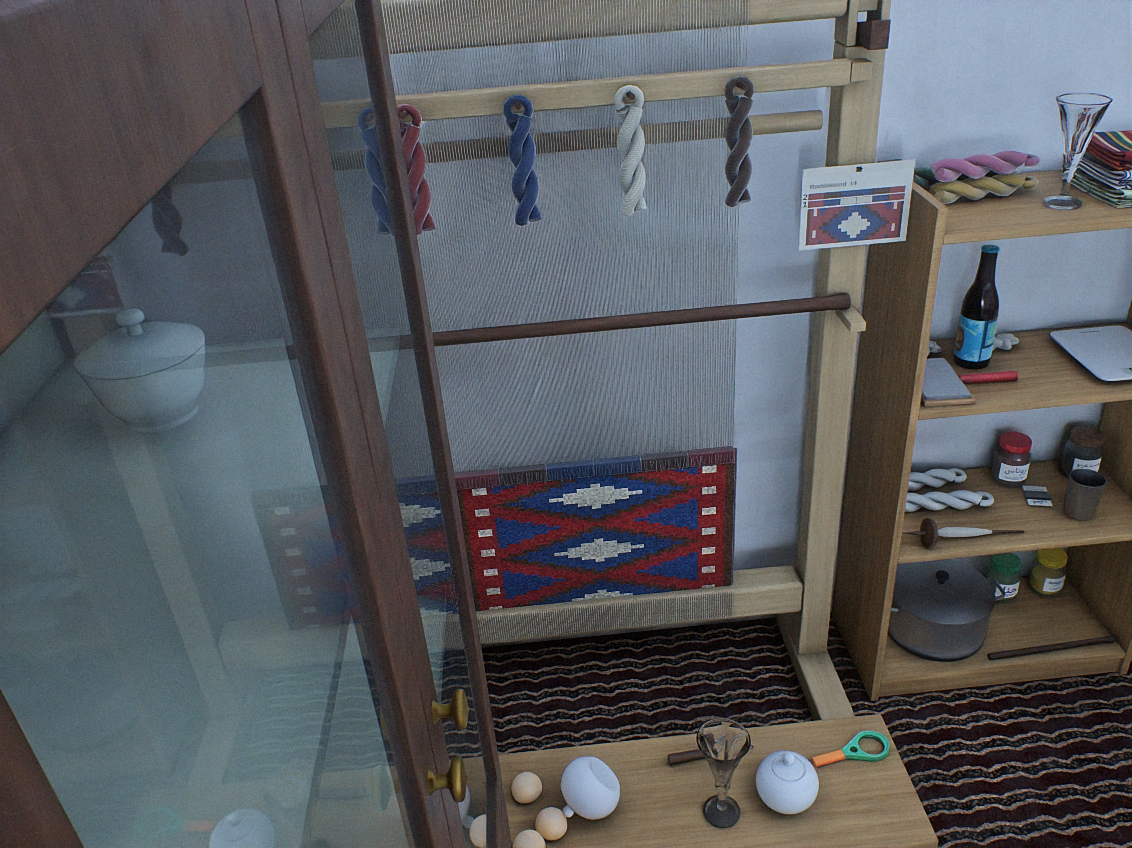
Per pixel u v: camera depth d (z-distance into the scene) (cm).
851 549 228.5
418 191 157.8
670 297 183.6
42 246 20.0
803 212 171.5
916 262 174.3
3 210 18.6
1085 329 205.7
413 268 86.0
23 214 19.4
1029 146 190.7
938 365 195.9
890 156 189.6
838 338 187.0
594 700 230.7
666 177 188.3
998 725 216.6
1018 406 185.5
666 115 182.1
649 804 170.1
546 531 207.6
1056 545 204.7
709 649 242.7
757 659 238.7
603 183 187.9
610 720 225.1
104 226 23.1
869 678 224.2
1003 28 178.7
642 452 221.1
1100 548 229.8
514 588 215.1
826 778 172.4
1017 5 176.7
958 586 225.3
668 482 203.4
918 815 164.7
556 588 216.1
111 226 23.5
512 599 216.7
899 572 232.4
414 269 86.1
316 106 49.4
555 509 204.7
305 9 49.0
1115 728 213.9
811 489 205.8
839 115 165.4
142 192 25.6
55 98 21.2
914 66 181.0
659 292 200.8
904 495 194.3
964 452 228.3
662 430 199.0
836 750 175.9
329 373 46.5
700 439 200.9
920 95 183.9
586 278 180.3
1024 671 225.3
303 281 43.8
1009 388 190.1
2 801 16.8
